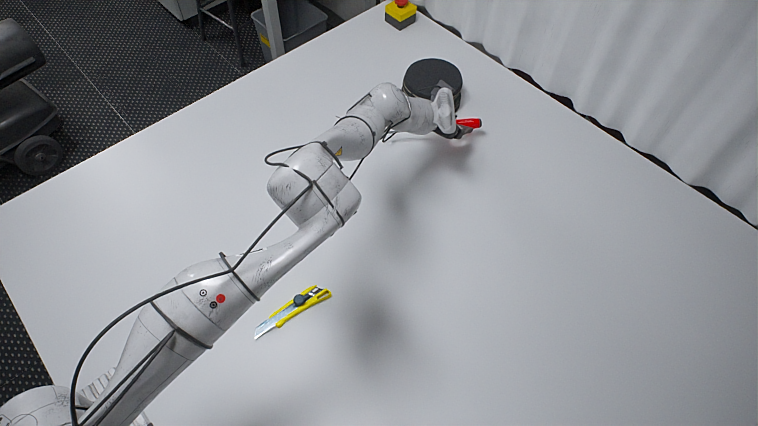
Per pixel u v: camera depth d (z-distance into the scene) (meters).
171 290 0.503
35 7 2.767
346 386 0.921
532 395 0.912
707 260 1.068
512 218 1.128
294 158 0.616
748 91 0.978
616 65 1.173
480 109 1.322
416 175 1.198
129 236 1.102
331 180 0.620
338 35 1.497
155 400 0.907
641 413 0.894
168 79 2.439
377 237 1.100
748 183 1.083
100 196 1.163
